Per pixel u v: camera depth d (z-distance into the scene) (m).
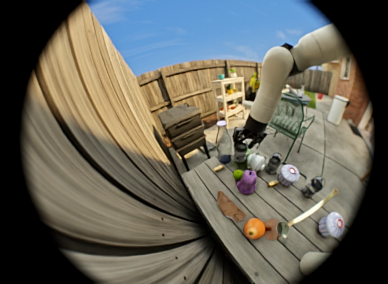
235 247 0.186
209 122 2.298
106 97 0.191
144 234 0.099
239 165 0.500
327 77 1.676
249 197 0.336
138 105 0.726
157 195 0.264
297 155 0.850
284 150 1.006
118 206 0.095
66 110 0.054
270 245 0.144
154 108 1.838
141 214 0.134
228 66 2.123
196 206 0.817
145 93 1.641
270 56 0.115
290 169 0.285
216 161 0.574
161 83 1.707
